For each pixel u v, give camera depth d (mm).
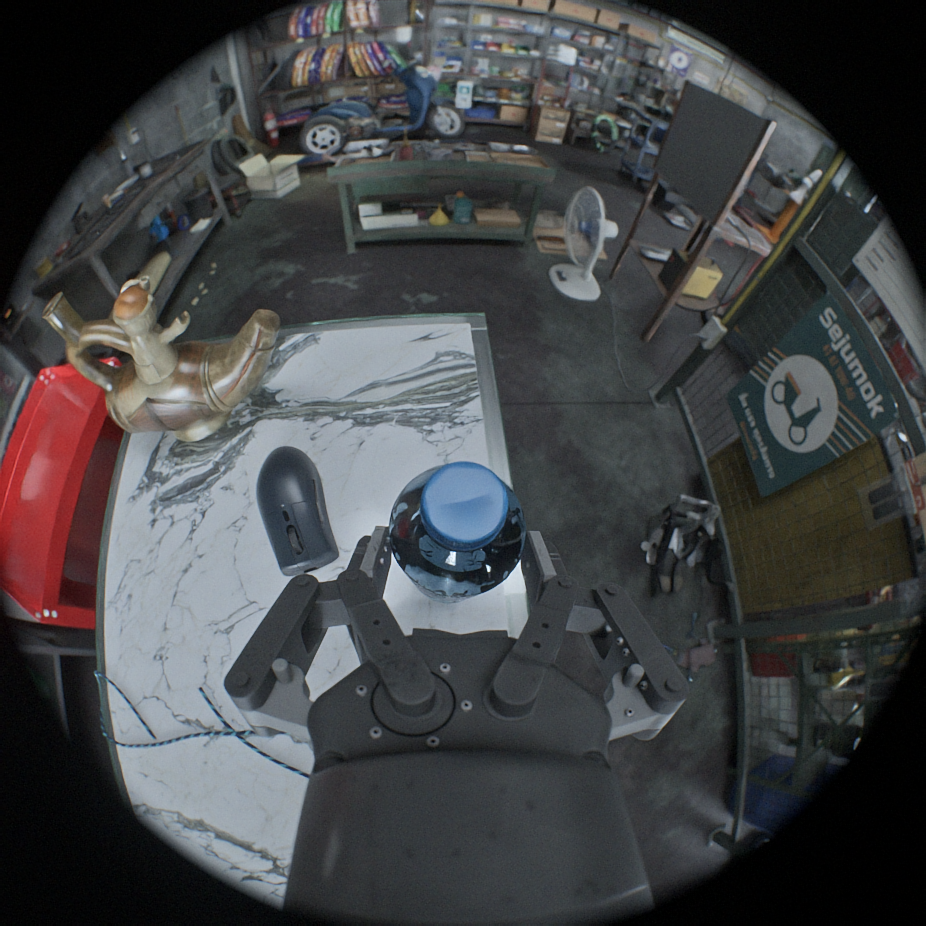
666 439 1522
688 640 1154
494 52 2307
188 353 268
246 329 264
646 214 2547
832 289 577
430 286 1791
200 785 187
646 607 1207
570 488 1384
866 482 577
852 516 624
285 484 285
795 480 816
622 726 78
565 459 1434
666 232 2441
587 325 1770
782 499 923
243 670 79
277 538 278
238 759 211
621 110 3481
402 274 1822
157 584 269
